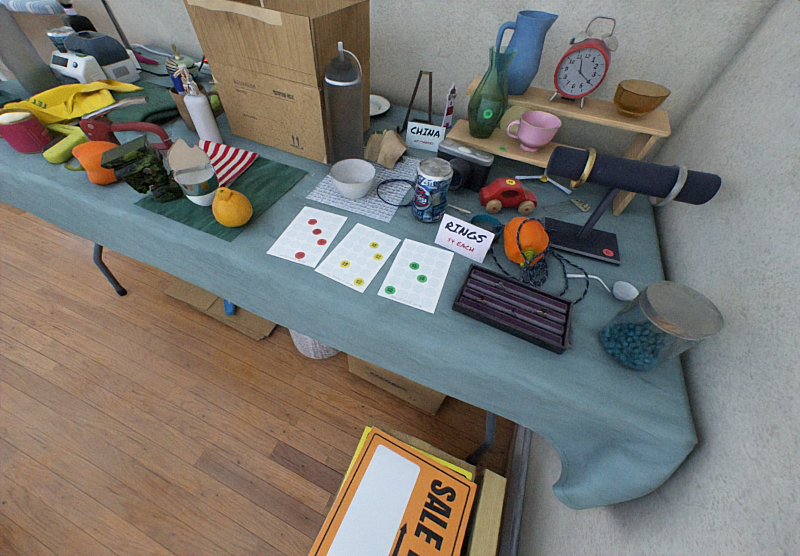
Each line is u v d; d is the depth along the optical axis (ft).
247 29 2.077
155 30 4.090
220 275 2.116
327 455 3.383
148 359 3.979
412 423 3.629
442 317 1.693
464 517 2.286
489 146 2.393
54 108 2.783
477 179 2.357
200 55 4.063
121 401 3.649
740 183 1.738
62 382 3.764
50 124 2.620
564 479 1.677
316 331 2.125
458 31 2.784
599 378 1.508
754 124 1.813
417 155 2.750
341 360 4.086
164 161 2.521
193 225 2.061
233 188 2.332
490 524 2.258
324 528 2.213
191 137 2.778
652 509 1.525
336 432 3.532
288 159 2.621
